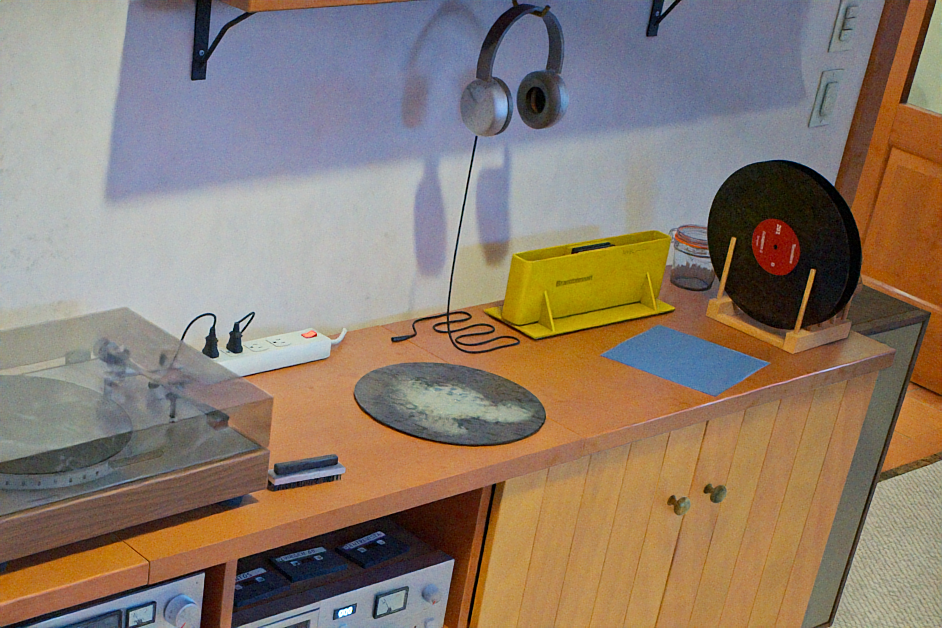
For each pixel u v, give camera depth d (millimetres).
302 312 2903
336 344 2857
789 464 3080
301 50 2639
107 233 2578
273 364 2728
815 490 3184
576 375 2847
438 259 3046
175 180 2609
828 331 3069
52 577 2132
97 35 2407
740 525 3076
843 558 3612
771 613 3305
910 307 3356
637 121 3199
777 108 3441
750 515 3081
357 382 2719
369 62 2734
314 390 2690
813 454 3115
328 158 2776
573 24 2974
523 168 3069
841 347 3078
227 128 2623
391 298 3020
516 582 2732
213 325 2644
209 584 2374
